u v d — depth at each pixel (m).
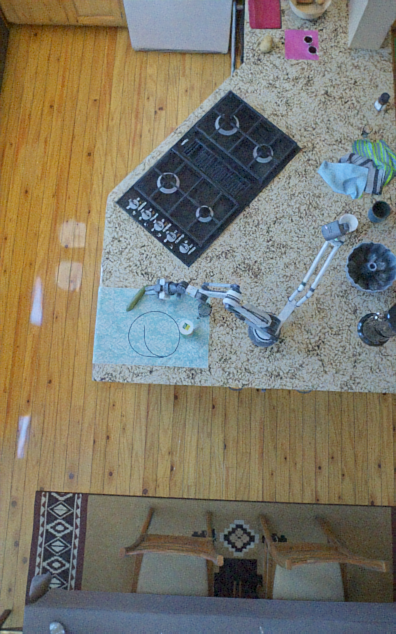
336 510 2.902
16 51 3.542
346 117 2.419
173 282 2.130
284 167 2.364
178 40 3.332
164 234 2.287
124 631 2.094
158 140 3.395
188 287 2.071
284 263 2.267
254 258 2.272
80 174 3.347
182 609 2.163
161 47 3.408
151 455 2.973
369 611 2.213
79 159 3.367
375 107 2.419
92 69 3.510
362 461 2.965
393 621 2.111
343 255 2.275
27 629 2.089
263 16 2.526
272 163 2.359
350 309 2.224
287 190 2.340
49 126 3.418
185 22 3.163
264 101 2.436
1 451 2.977
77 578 2.826
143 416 3.020
